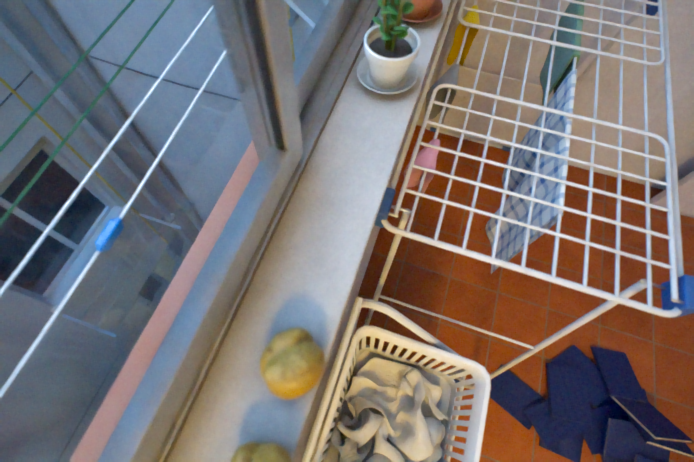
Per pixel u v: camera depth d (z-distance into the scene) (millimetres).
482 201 1745
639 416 1230
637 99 1437
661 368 1419
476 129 1840
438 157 1857
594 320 1499
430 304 1529
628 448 1226
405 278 1579
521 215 906
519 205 906
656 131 1525
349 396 906
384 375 938
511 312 1514
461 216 1710
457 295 1546
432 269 1597
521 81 1433
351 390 903
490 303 1531
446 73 861
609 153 1696
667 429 1190
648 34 1236
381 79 654
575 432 1273
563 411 1306
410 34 639
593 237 1661
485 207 1730
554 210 719
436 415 875
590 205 708
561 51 973
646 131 771
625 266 1601
